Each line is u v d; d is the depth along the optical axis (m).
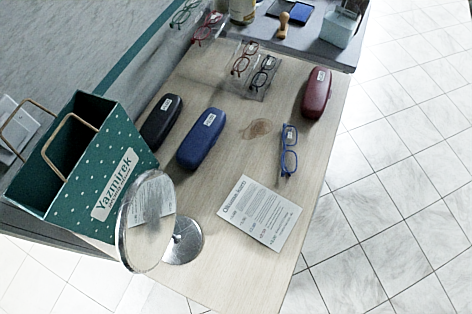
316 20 0.844
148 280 1.297
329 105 0.655
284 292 0.467
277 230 0.518
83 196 0.374
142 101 0.685
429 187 1.466
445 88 1.813
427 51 2.000
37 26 0.350
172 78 0.714
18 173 0.342
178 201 0.554
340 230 1.380
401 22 2.177
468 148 1.574
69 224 0.359
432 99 1.766
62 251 1.369
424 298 1.194
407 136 1.630
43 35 0.365
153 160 0.559
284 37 0.792
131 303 1.246
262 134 0.621
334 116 0.639
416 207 1.415
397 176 1.507
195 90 0.690
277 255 0.498
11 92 0.350
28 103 0.384
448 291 1.198
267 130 0.626
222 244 0.511
